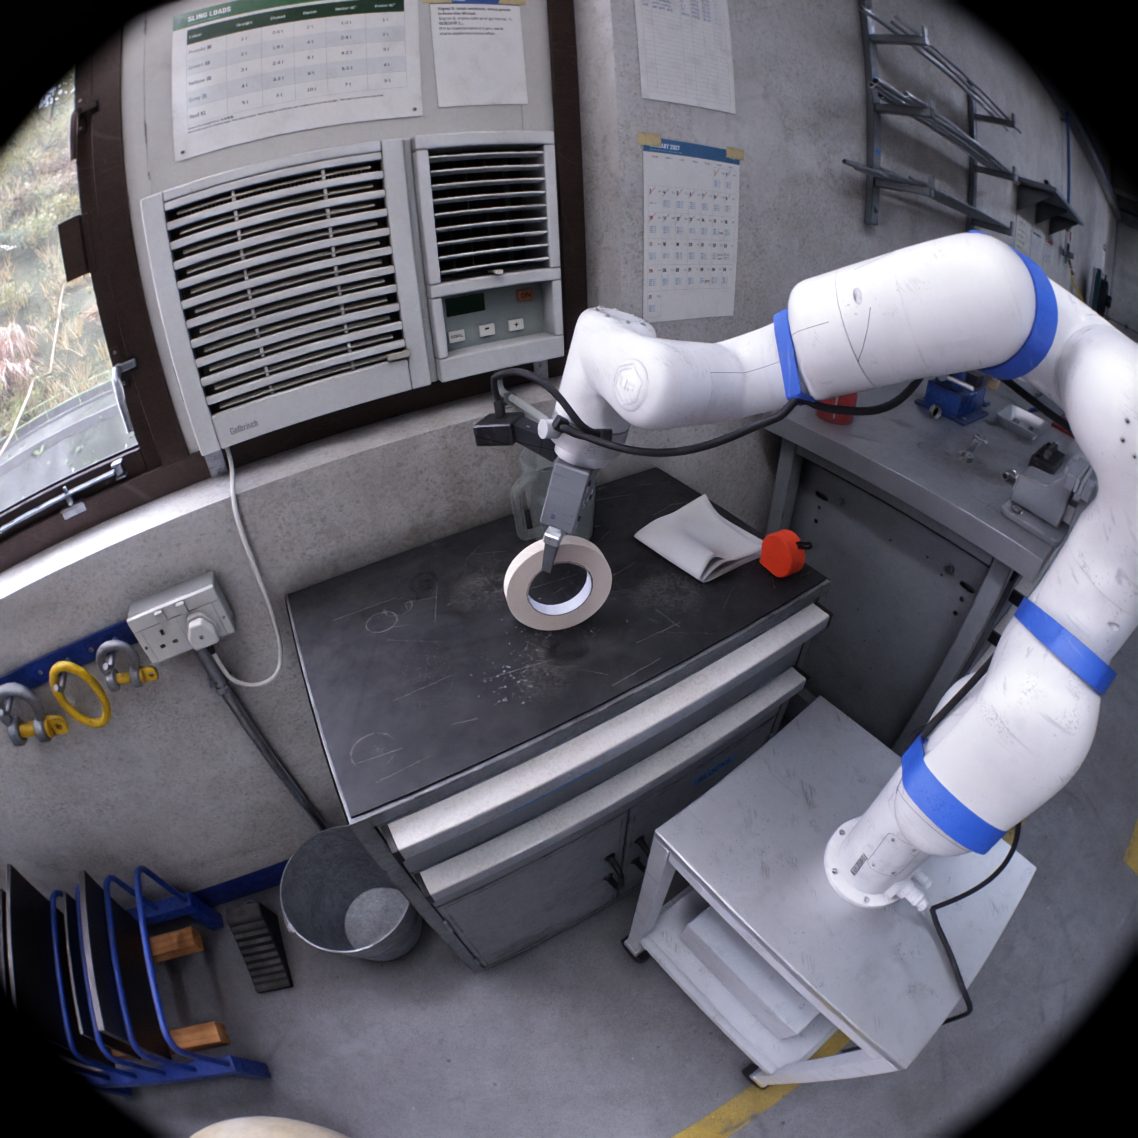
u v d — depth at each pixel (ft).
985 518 2.344
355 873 3.557
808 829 1.899
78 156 1.175
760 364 1.415
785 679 2.634
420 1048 2.689
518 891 2.496
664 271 2.668
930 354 0.831
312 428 2.515
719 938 2.472
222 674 2.553
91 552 1.879
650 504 3.005
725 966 2.354
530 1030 2.832
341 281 2.007
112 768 2.386
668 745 2.381
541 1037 2.788
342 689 2.023
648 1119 2.228
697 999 2.468
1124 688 4.298
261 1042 2.532
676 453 1.448
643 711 2.009
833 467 3.307
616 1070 2.559
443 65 1.813
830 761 2.141
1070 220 4.769
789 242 2.969
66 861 2.411
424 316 2.332
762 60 2.106
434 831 1.639
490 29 1.771
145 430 2.069
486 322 2.574
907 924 1.484
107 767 2.363
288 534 2.401
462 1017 2.905
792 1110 2.097
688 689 2.079
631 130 2.118
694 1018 2.821
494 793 1.756
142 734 2.420
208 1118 1.843
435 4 1.568
